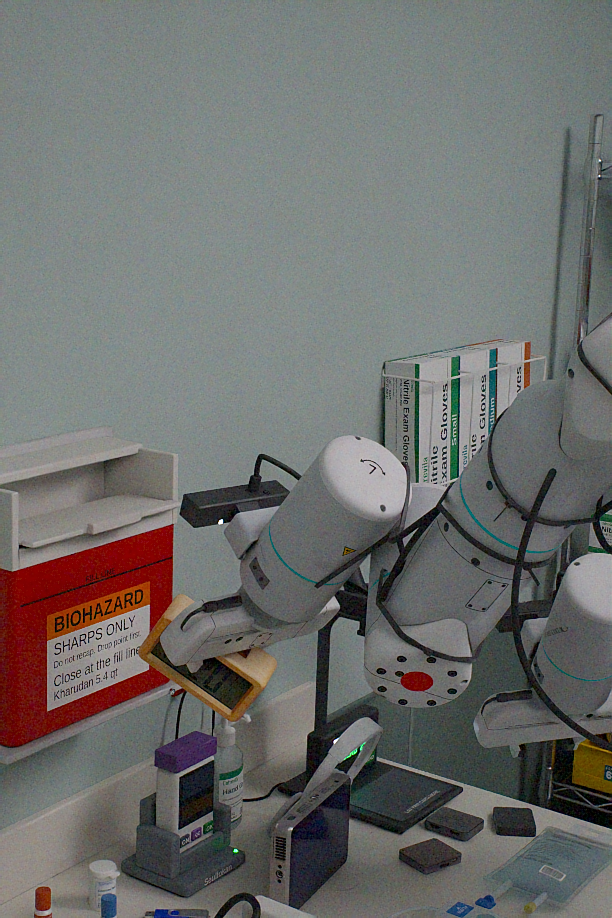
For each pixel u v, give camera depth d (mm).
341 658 2394
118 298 1828
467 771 2838
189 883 1826
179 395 1954
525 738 1852
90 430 1805
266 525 1489
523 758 3045
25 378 1719
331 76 2127
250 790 2135
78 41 1707
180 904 1815
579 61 2771
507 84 2557
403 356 2410
